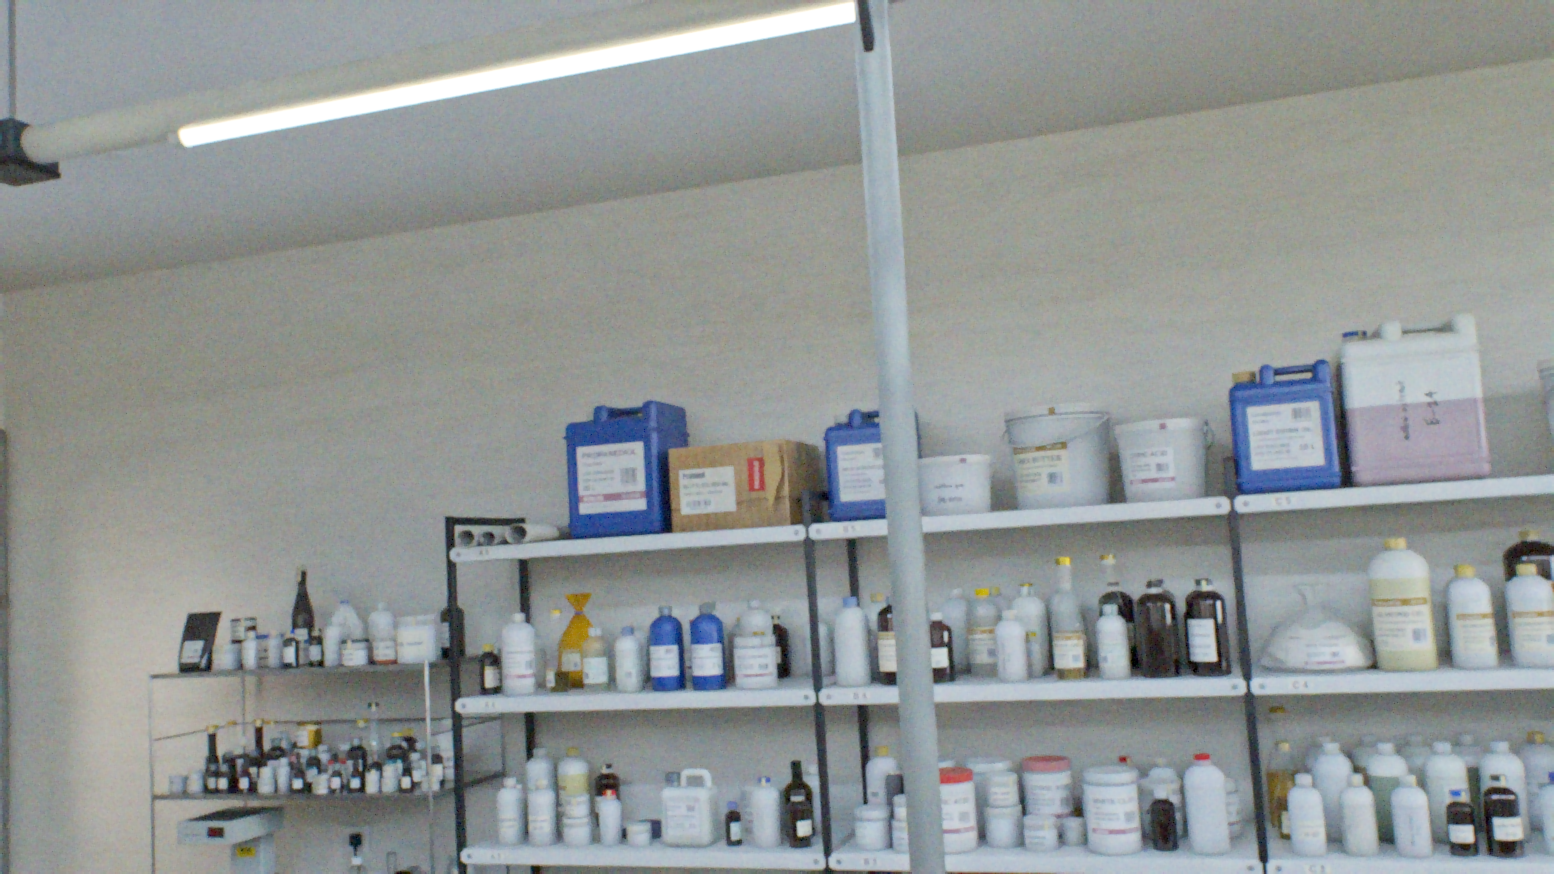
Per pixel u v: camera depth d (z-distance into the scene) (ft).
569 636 12.874
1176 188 12.079
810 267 13.130
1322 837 10.132
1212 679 10.319
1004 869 10.714
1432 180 11.414
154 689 15.285
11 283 15.914
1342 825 10.157
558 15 9.164
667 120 11.460
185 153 11.582
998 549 12.365
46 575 15.895
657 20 5.938
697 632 11.807
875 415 12.039
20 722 15.869
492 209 13.925
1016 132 12.365
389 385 14.566
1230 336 11.847
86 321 15.963
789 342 13.146
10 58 7.245
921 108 11.536
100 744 15.474
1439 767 10.316
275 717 14.742
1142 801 11.091
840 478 11.816
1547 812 9.734
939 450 12.602
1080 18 9.755
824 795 11.214
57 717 15.699
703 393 13.397
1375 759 10.539
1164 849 10.542
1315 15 9.962
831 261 13.066
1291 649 10.349
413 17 9.058
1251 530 11.683
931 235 12.767
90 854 15.413
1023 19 9.712
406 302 14.569
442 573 14.201
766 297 13.254
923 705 2.282
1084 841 10.964
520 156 12.212
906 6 9.357
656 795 13.266
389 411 14.544
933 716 2.293
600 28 6.023
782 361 13.156
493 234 14.283
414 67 6.324
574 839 12.062
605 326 13.791
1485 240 11.254
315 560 14.715
